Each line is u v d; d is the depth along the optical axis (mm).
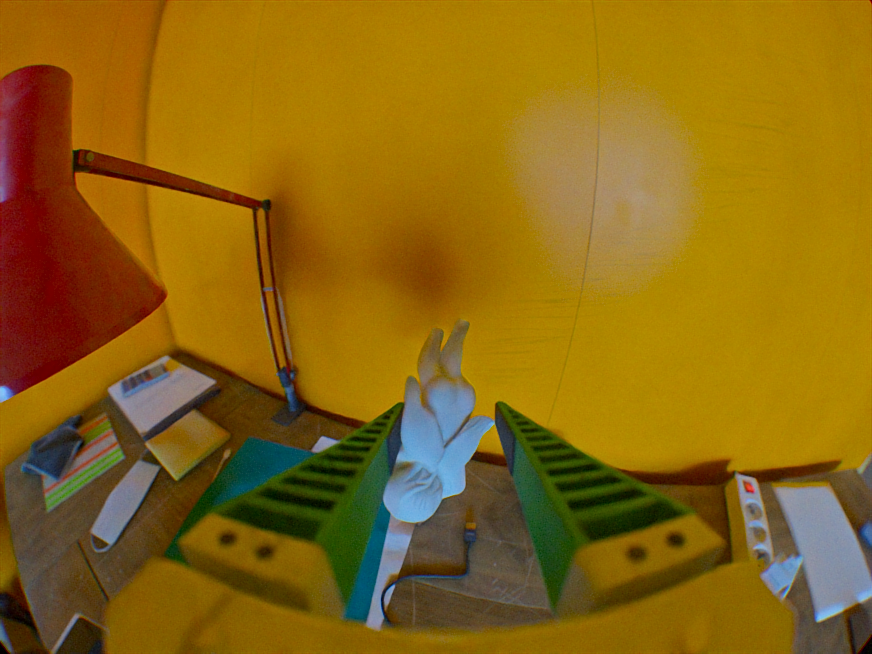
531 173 299
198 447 384
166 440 371
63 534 126
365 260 403
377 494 92
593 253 311
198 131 404
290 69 318
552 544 57
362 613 211
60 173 63
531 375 393
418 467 136
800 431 256
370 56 288
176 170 458
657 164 247
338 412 543
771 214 203
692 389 322
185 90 376
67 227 70
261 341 541
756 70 133
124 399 429
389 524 330
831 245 161
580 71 233
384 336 441
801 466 266
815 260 184
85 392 398
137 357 568
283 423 490
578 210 299
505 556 285
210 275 527
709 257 260
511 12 222
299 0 262
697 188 238
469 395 154
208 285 541
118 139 382
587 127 259
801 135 135
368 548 292
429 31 257
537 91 259
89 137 299
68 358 63
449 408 147
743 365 281
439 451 135
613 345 342
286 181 392
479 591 243
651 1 155
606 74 224
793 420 260
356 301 432
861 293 139
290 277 455
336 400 531
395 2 245
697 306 286
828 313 189
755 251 230
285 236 429
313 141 356
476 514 348
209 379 559
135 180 153
